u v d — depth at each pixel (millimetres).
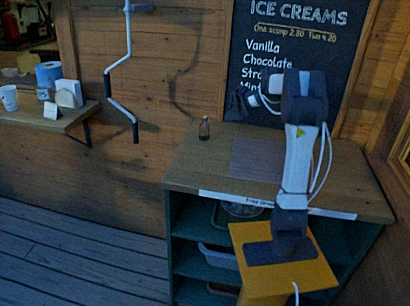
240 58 1092
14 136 1632
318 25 958
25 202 2007
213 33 1069
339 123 1133
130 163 1528
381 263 867
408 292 703
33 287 1429
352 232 1013
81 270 1557
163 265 1643
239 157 1002
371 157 989
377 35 934
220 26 1049
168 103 1281
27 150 1672
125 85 1276
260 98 881
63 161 1645
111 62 1226
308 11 941
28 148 1659
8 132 1625
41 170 1744
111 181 1640
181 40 1111
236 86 1159
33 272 1504
